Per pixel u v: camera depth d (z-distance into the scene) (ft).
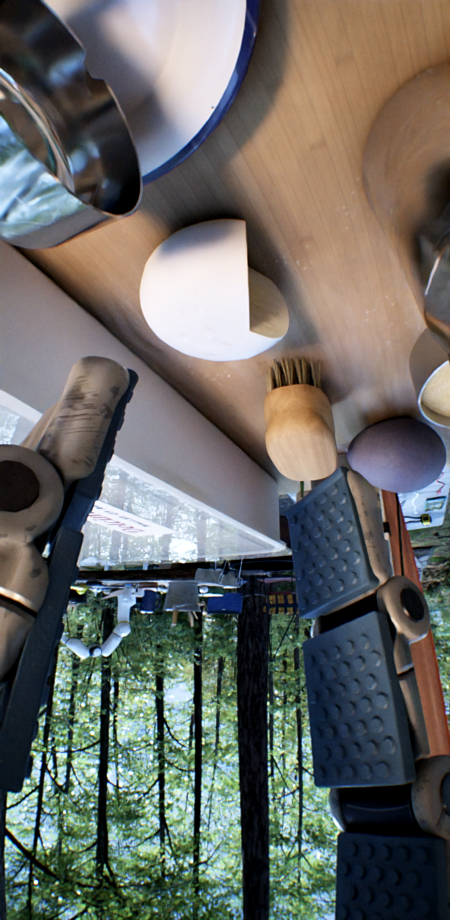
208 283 0.443
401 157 0.301
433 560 21.800
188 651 39.096
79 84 0.306
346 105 0.333
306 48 0.282
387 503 2.880
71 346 0.585
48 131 0.339
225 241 0.435
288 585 28.031
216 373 0.820
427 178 0.270
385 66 0.288
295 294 0.609
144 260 0.550
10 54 0.255
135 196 0.340
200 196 0.452
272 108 0.344
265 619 22.711
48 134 0.340
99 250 0.529
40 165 0.204
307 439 0.705
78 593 9.670
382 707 0.202
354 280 0.573
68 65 0.285
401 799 0.175
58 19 0.238
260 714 20.146
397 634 0.240
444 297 0.283
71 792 62.372
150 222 0.488
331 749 0.220
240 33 0.247
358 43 0.271
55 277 0.572
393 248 0.369
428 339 0.641
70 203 0.242
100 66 0.292
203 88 0.297
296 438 0.702
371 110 0.334
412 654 2.349
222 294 0.451
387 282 0.570
